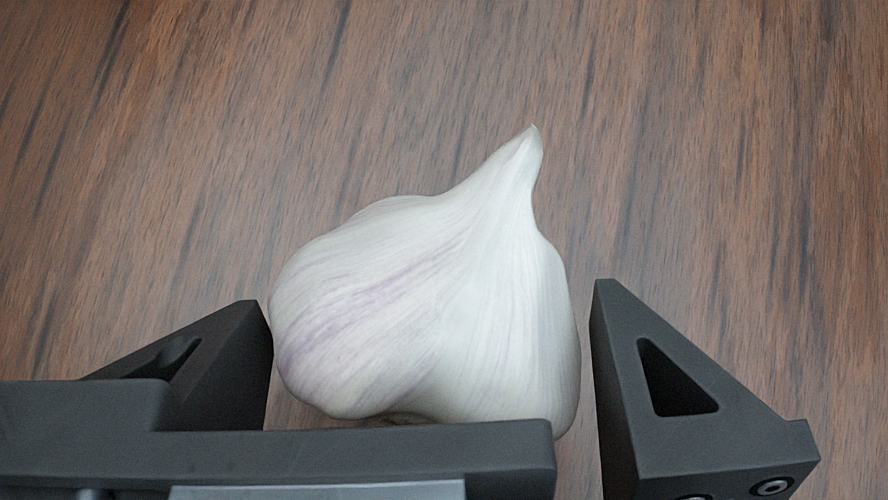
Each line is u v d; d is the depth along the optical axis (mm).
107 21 230
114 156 219
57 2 230
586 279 223
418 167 227
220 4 234
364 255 126
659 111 239
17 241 210
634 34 245
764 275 228
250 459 85
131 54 228
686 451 108
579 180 230
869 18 258
